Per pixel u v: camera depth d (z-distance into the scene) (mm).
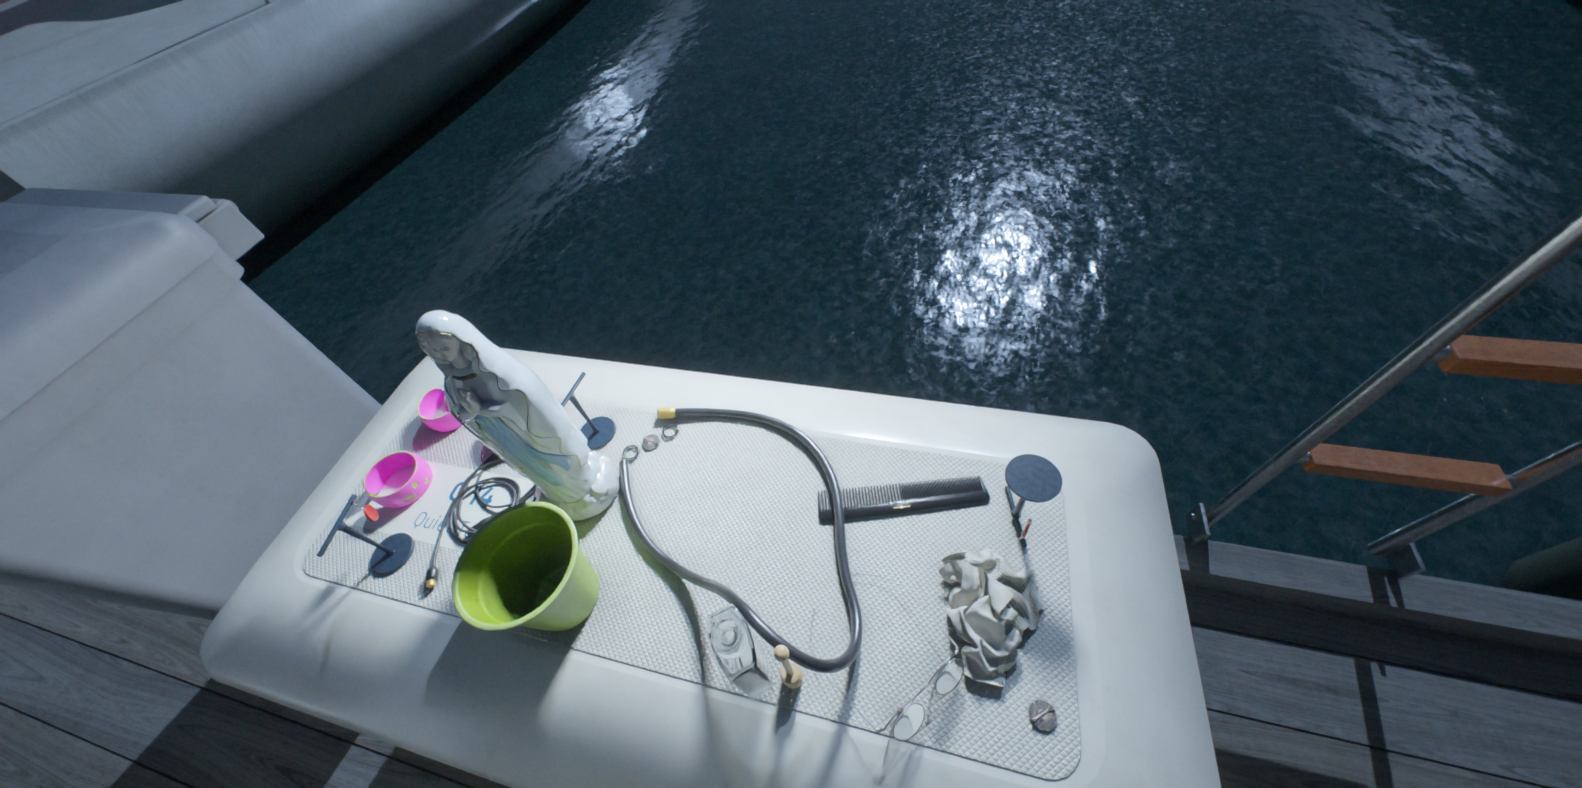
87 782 1105
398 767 1050
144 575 713
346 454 747
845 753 465
